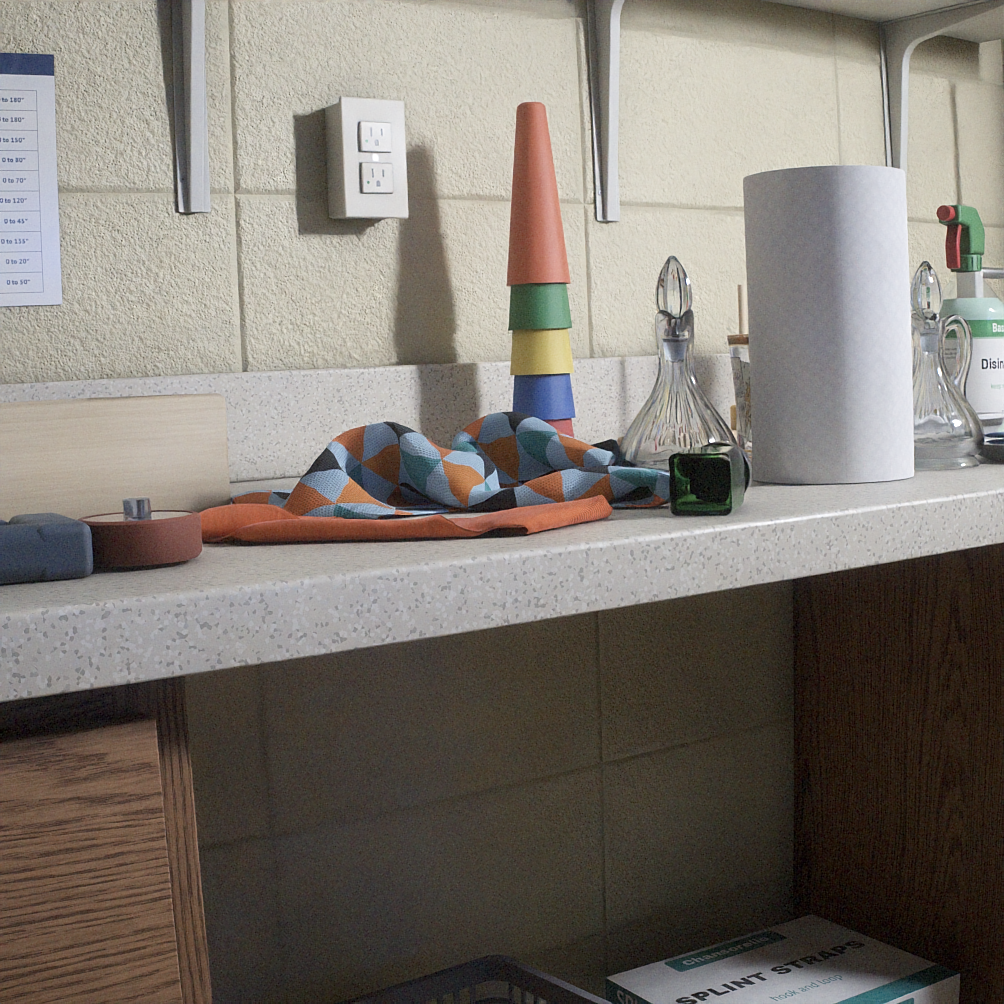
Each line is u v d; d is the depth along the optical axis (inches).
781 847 70.38
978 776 60.95
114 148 49.96
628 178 62.60
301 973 56.01
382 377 55.65
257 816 54.61
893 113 71.32
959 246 57.09
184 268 51.73
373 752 57.27
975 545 37.79
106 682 24.93
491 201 58.78
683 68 64.00
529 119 54.28
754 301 42.87
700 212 64.98
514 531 32.55
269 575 27.45
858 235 40.83
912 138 72.79
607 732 63.76
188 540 29.36
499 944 61.24
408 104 56.38
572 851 63.11
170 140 51.09
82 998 26.06
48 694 24.37
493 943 61.06
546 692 61.78
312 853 56.00
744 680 68.18
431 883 59.14
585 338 61.80
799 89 68.08
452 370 57.36
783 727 69.86
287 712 55.08
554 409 54.82
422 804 58.67
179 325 51.77
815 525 34.30
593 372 61.20
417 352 57.30
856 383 41.23
